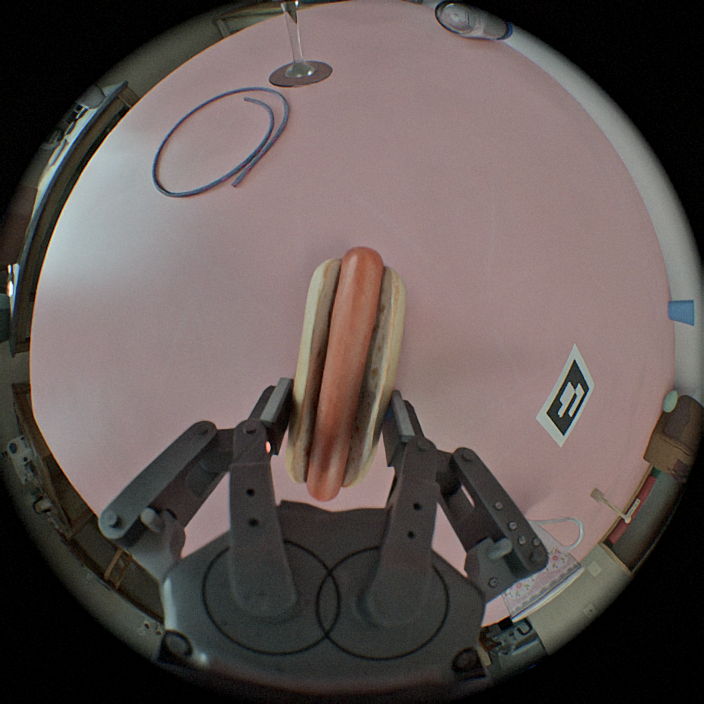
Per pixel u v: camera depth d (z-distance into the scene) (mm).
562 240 118
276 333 126
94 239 107
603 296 126
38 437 336
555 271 123
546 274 123
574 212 113
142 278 117
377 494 144
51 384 126
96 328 120
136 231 111
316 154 109
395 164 111
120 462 140
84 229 103
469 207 116
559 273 123
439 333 128
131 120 81
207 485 66
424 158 110
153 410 132
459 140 107
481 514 53
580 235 117
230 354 127
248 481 51
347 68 91
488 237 119
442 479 73
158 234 113
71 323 117
